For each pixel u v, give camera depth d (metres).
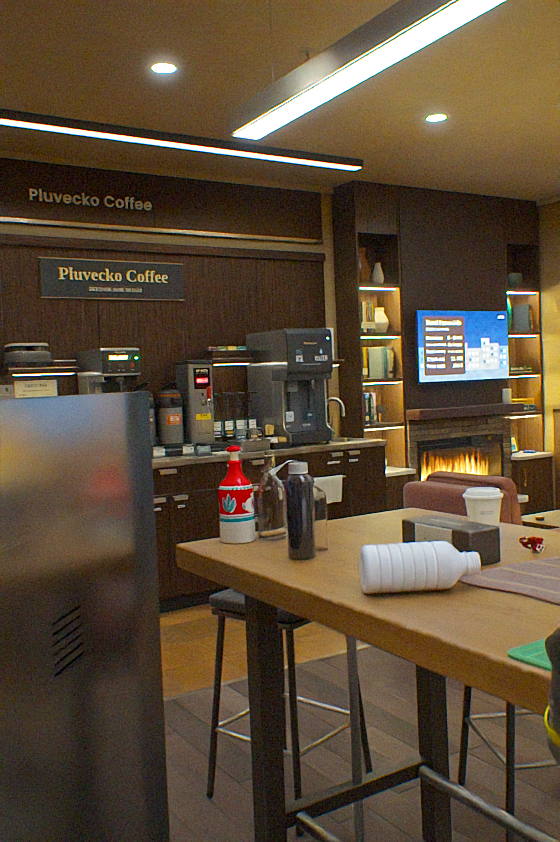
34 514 1.366
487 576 1.592
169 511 4.667
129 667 1.771
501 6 3.185
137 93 3.936
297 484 1.805
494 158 5.403
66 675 1.467
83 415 1.574
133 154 4.949
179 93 3.958
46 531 1.409
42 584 1.387
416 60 3.677
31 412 1.368
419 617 1.350
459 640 1.226
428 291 6.187
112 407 1.722
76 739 1.501
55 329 4.940
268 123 2.305
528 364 6.974
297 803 2.046
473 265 6.432
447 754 2.273
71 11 3.072
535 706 1.091
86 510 1.574
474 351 6.348
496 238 6.561
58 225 4.942
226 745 2.972
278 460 5.053
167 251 5.288
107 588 1.664
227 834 2.392
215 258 5.508
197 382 5.100
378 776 2.166
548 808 2.466
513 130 4.803
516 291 6.706
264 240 5.735
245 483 2.042
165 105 4.117
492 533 1.703
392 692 3.402
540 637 1.226
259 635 1.941
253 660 1.962
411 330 6.105
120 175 5.141
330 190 5.992
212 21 3.198
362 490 5.409
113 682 1.680
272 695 1.964
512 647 1.186
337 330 6.070
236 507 2.027
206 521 4.795
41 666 1.375
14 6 3.019
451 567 1.478
